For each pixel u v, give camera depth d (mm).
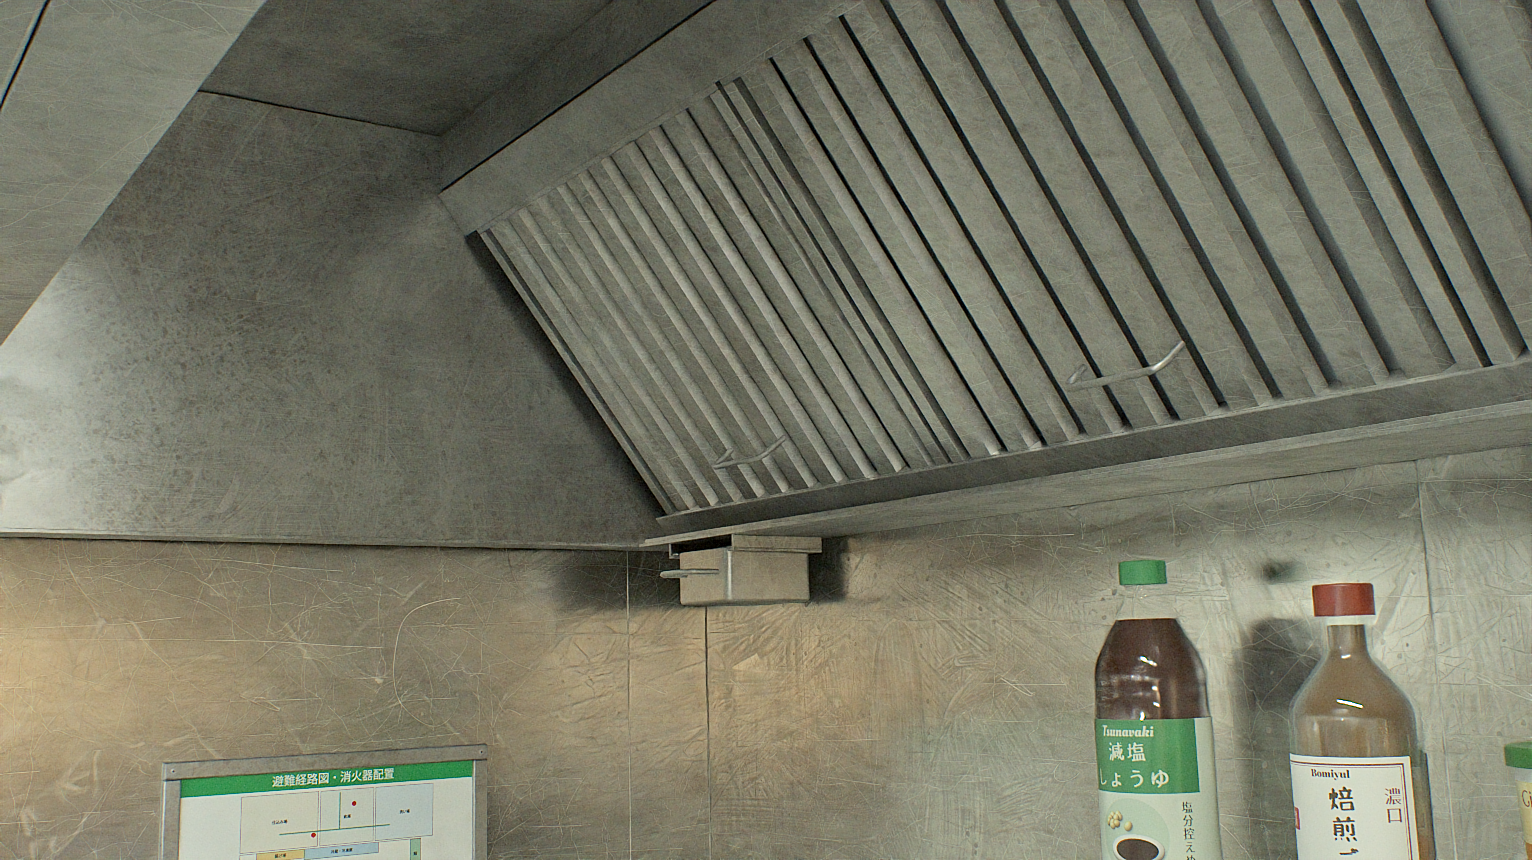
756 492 1479
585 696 1601
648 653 1654
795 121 1134
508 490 1540
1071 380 1060
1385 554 1001
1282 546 1069
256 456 1395
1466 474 957
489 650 1545
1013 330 1112
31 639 1299
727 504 1520
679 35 1151
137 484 1330
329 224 1470
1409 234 844
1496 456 941
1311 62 823
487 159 1453
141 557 1362
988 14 956
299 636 1434
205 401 1375
